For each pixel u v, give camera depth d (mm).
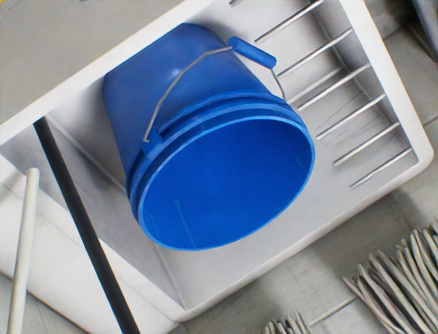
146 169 1389
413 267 1476
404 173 1638
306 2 1629
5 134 1209
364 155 1681
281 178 1566
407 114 1524
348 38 1466
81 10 1240
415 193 1645
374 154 1675
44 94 1192
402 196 1652
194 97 1402
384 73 1429
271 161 1582
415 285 1465
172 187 1602
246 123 1624
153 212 1529
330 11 1458
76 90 1207
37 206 1327
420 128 1565
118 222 1600
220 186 1614
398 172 1641
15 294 1126
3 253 1366
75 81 1196
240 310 1666
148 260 1634
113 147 1687
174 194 1593
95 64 1190
